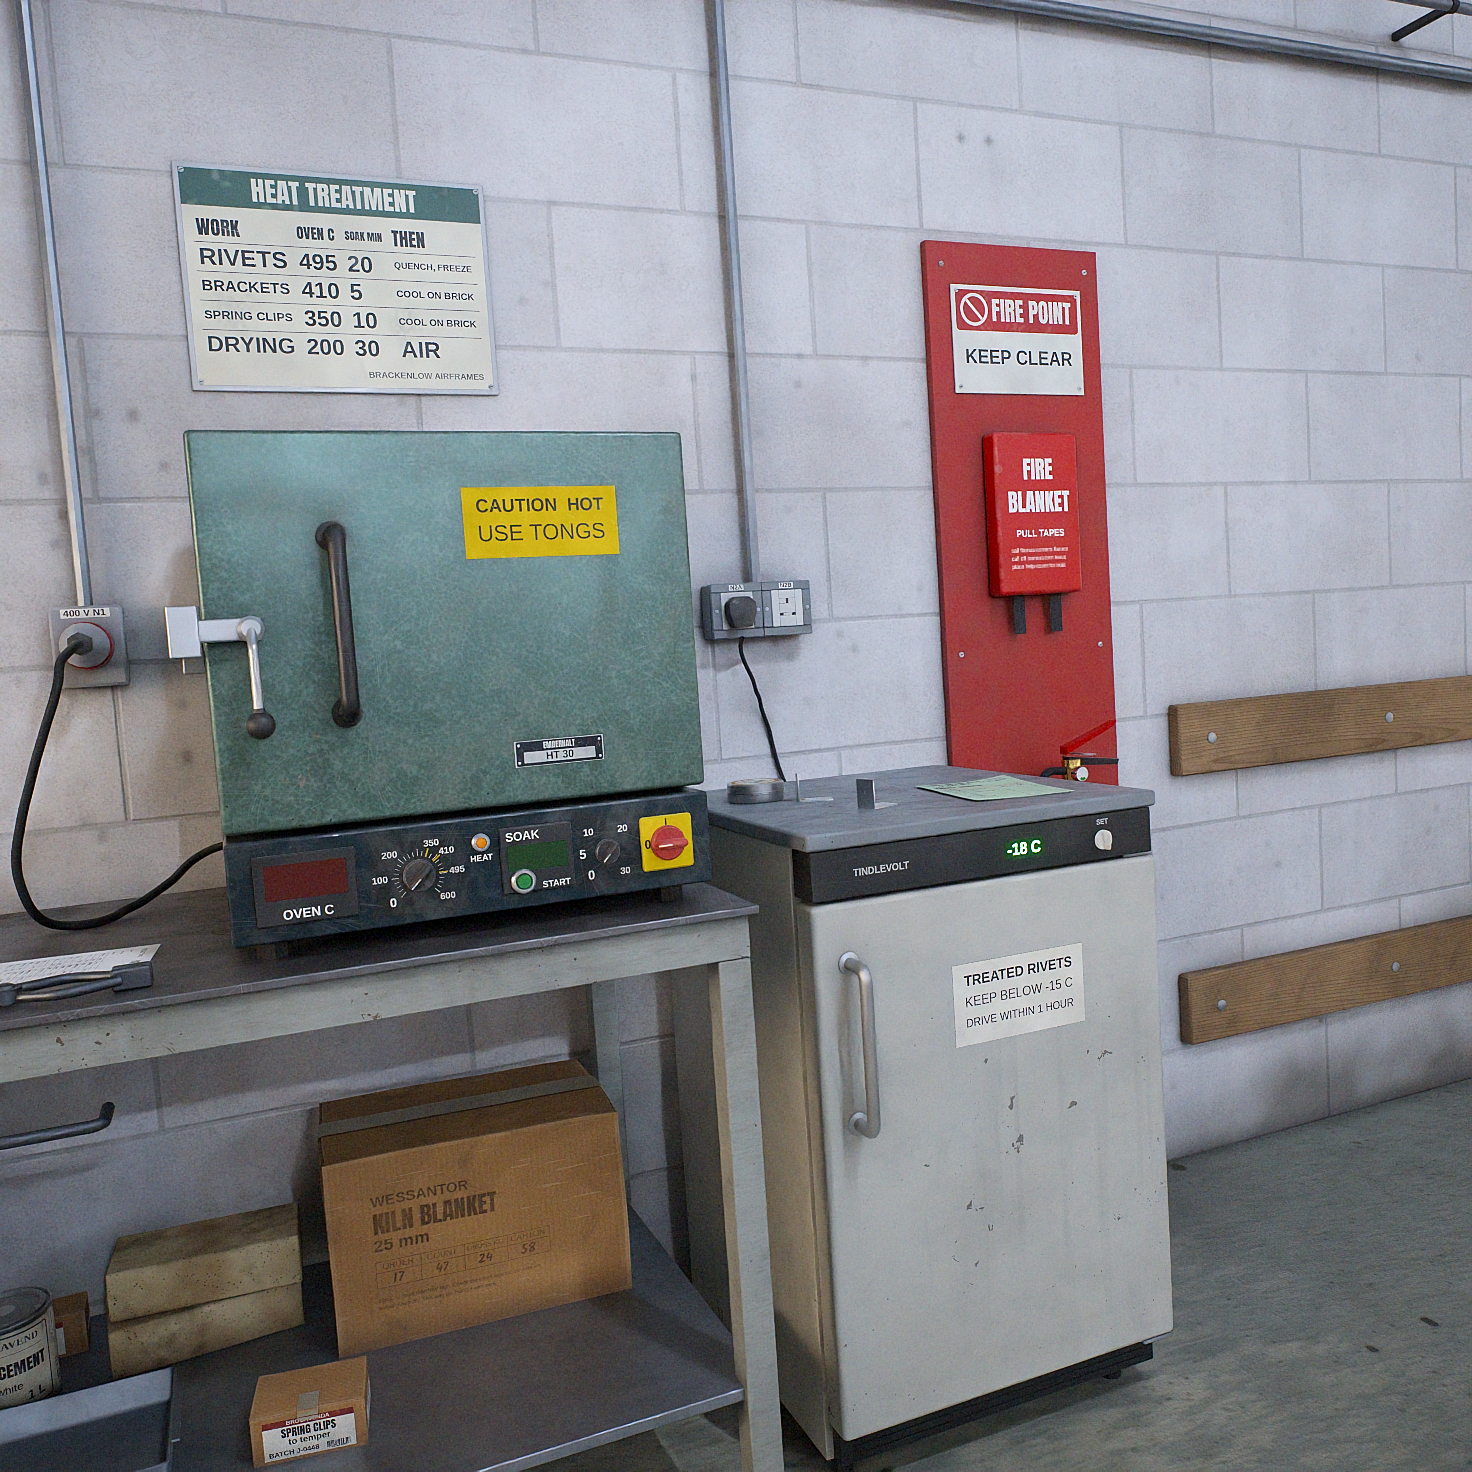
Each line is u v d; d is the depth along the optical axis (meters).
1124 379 2.352
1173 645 2.425
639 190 1.975
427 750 1.298
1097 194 2.310
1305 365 2.523
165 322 1.724
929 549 2.206
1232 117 2.424
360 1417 1.364
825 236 2.102
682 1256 2.084
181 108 1.720
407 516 1.280
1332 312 2.545
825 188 2.098
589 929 1.316
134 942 1.406
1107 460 2.346
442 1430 1.384
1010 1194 1.596
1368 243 2.574
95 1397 1.445
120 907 1.636
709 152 2.017
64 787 1.702
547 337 1.929
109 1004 1.139
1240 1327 1.887
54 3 1.657
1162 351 2.384
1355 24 2.534
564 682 1.351
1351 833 2.629
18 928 1.536
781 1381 1.696
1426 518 2.673
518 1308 1.616
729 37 2.021
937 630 2.220
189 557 1.749
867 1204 1.516
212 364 1.743
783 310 2.079
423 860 1.294
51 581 1.685
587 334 1.953
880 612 2.174
